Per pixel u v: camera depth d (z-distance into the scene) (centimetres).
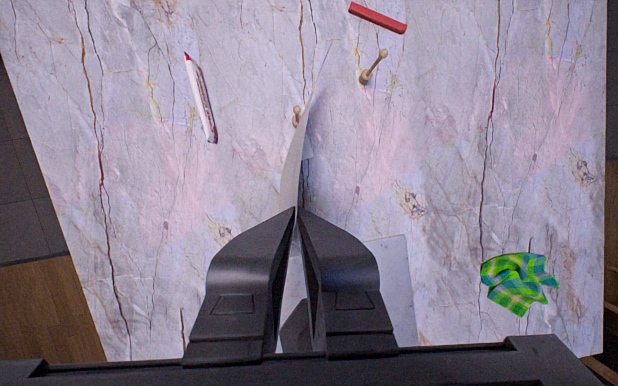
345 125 43.0
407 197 45.7
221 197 43.1
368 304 6.6
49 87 38.6
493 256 48.9
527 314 51.4
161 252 43.7
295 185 18.5
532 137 45.9
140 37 38.6
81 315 120.4
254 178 43.1
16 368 5.0
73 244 42.3
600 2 43.3
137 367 5.4
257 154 42.5
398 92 42.9
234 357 5.4
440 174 45.6
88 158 40.5
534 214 48.2
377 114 43.1
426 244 47.4
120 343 45.5
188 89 40.2
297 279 45.4
